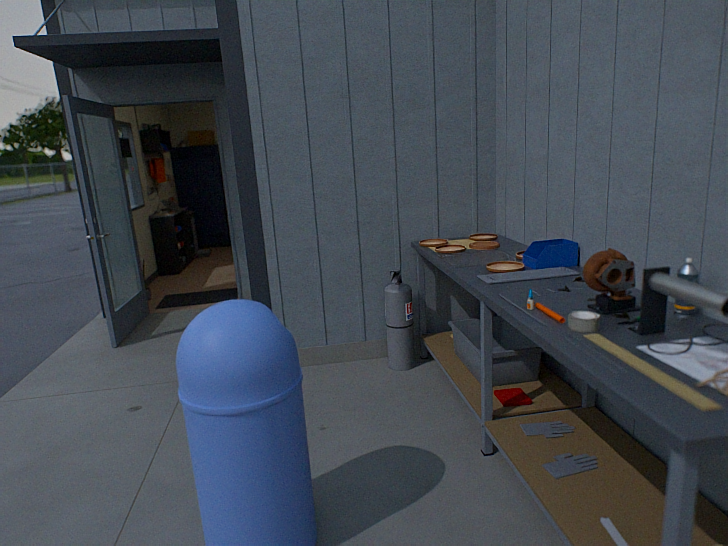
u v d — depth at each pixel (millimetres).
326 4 3361
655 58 2060
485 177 3781
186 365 1799
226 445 1815
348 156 3602
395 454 2735
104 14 4849
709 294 1488
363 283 3843
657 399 1351
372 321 3924
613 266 1954
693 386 1405
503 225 3724
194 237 8698
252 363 1773
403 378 3616
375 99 3544
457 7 3477
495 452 2693
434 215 3788
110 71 4969
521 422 2587
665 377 1457
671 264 2093
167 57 4691
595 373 1519
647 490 2041
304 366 3927
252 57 3368
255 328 1820
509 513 2250
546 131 2978
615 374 1505
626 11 2213
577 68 2606
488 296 2331
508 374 2970
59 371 4154
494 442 2517
